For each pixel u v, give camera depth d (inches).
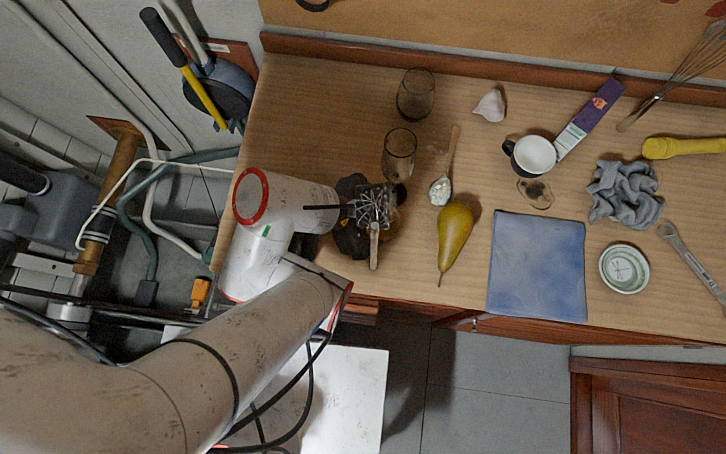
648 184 30.97
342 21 30.98
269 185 19.84
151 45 37.78
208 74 36.43
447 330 63.54
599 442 57.25
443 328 59.74
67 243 55.05
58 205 53.42
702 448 40.52
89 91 47.52
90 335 61.22
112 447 7.03
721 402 38.62
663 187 32.35
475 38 30.81
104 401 7.34
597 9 26.91
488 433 59.43
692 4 25.62
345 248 26.10
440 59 33.31
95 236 51.77
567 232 30.69
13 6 33.69
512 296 29.46
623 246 29.96
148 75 42.65
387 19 30.19
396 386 61.11
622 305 29.63
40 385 6.79
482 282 29.98
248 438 21.76
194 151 58.17
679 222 31.52
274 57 35.38
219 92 37.35
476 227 31.19
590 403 60.79
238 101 38.52
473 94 34.57
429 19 29.65
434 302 29.81
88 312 50.25
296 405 27.75
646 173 31.70
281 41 33.82
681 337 29.86
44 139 57.25
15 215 49.64
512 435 59.40
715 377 35.75
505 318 34.47
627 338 37.01
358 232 26.06
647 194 31.05
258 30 33.95
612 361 51.14
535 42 30.38
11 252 52.48
